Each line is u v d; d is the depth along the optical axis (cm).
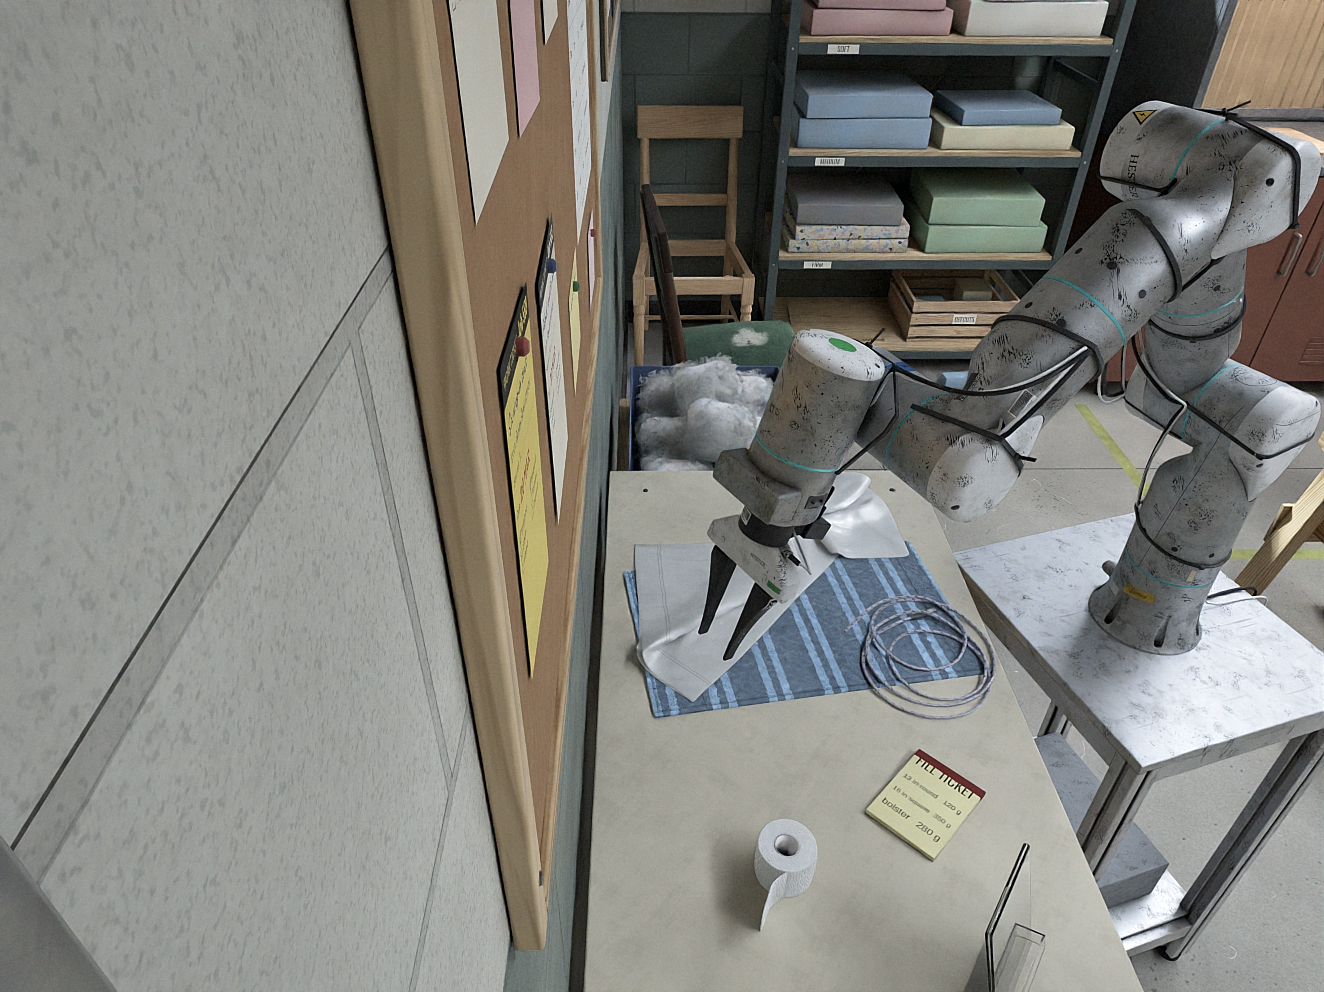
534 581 50.1
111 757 12.7
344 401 22.7
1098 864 130.6
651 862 99.2
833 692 118.7
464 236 31.6
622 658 123.8
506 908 49.3
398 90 23.8
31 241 11.1
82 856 12.1
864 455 308.9
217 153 16.0
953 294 372.9
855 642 126.2
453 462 31.0
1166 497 121.4
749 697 117.9
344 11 22.8
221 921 16.0
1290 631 135.4
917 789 106.1
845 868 98.8
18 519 10.8
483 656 36.8
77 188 12.0
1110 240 84.7
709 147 349.6
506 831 44.2
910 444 88.6
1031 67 334.1
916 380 87.4
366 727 24.5
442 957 33.6
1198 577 124.4
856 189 331.2
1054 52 284.8
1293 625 243.3
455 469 31.2
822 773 108.8
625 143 348.2
